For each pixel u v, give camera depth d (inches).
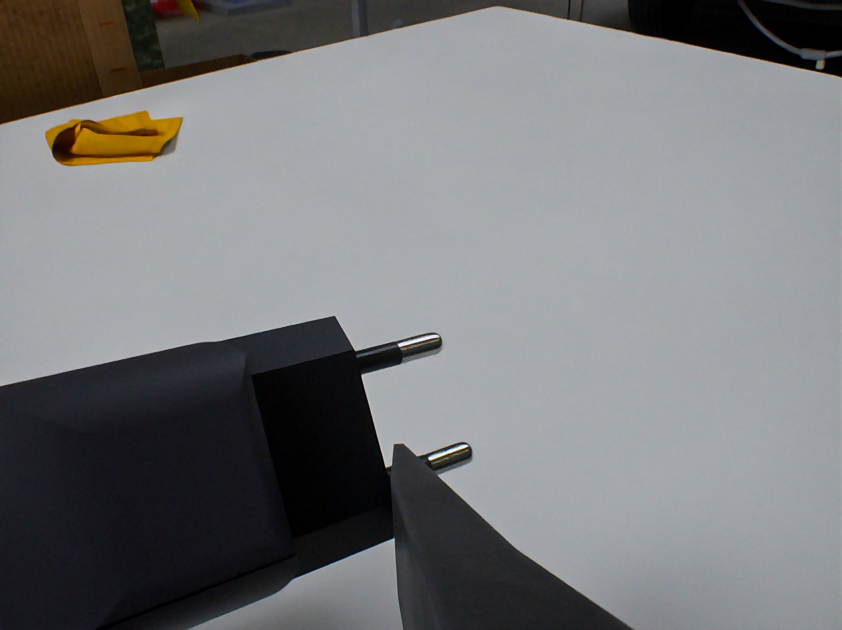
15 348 14.09
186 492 3.24
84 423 3.11
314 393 3.88
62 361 13.69
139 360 3.44
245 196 19.66
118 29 28.56
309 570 3.82
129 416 3.20
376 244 17.15
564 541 9.90
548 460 11.18
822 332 13.69
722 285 15.19
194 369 3.43
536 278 15.65
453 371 13.08
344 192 19.66
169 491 3.21
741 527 9.98
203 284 15.88
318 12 168.53
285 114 25.27
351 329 14.28
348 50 32.36
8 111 27.56
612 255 16.38
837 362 12.92
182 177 20.91
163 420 3.26
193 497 3.25
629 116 24.03
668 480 10.75
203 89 28.14
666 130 22.85
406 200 19.11
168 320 14.75
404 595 3.27
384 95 26.69
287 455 3.75
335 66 30.22
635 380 12.71
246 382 3.49
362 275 15.99
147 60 75.91
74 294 15.71
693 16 154.35
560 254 16.49
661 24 129.72
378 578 9.51
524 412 12.11
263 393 3.76
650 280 15.44
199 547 3.22
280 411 3.78
